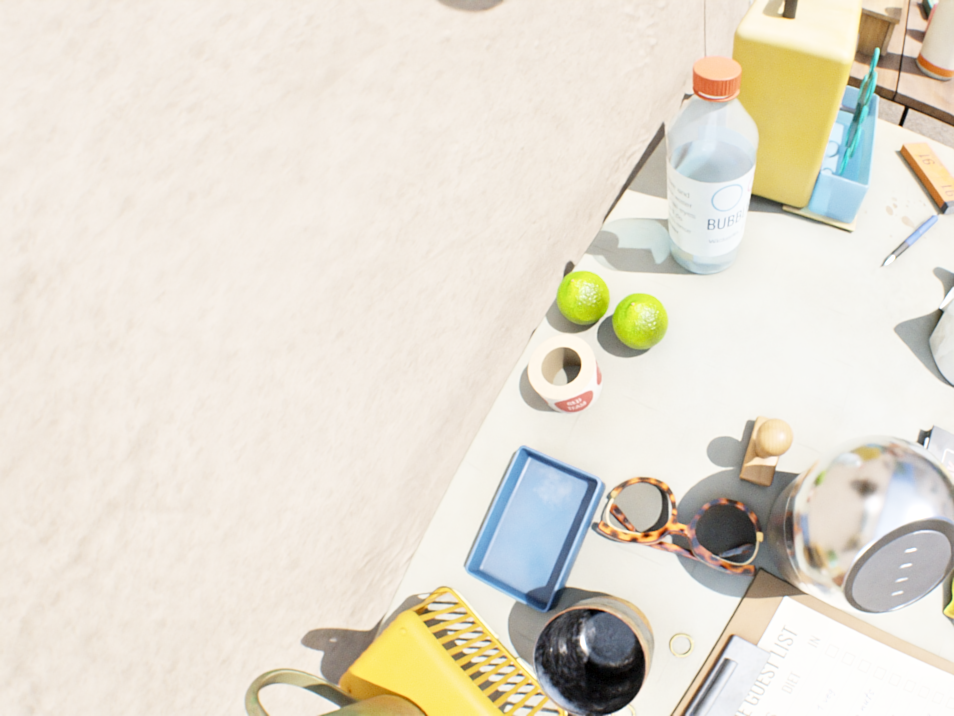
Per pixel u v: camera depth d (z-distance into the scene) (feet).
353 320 0.920
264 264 0.644
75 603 0.311
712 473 1.350
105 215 0.322
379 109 0.756
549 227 1.636
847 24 1.175
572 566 1.216
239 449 0.686
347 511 1.071
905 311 1.575
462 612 1.170
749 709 1.044
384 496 1.223
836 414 1.419
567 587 1.212
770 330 1.546
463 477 1.345
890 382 1.461
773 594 1.186
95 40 0.212
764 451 1.165
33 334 0.249
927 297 1.601
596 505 1.272
